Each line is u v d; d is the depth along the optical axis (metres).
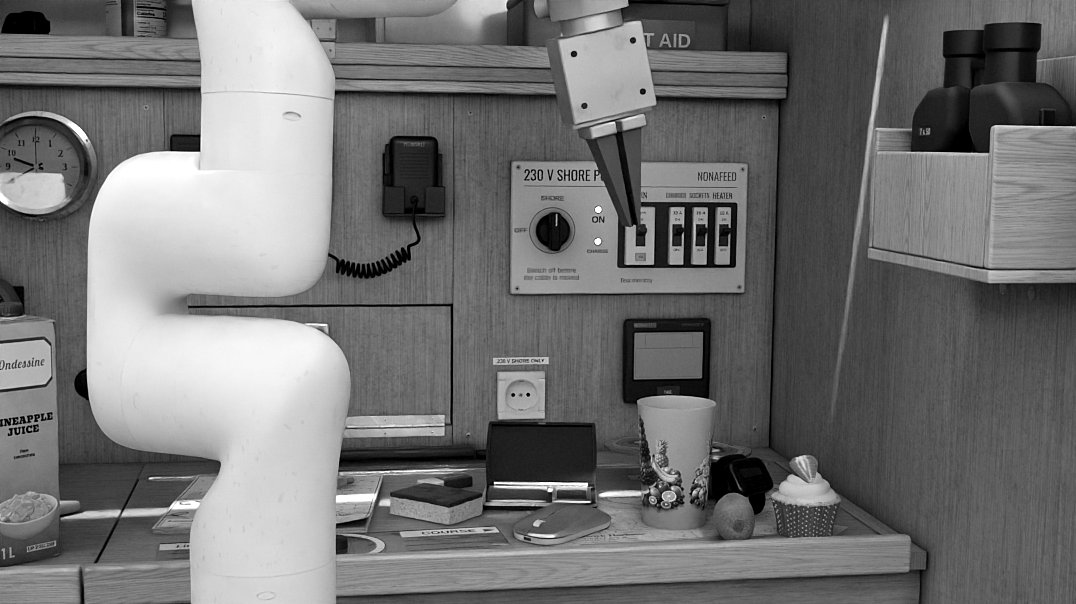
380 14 0.941
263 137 0.884
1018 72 1.084
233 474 0.892
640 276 1.777
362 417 1.745
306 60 0.894
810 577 1.367
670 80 1.735
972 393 1.279
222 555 0.902
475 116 1.729
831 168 1.621
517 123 1.739
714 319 1.811
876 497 1.499
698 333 1.792
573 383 1.789
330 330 1.728
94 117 1.653
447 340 1.754
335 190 1.710
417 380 1.753
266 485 0.892
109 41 1.618
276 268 0.895
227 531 0.898
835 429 1.615
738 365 1.823
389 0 0.917
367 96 1.704
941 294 1.341
